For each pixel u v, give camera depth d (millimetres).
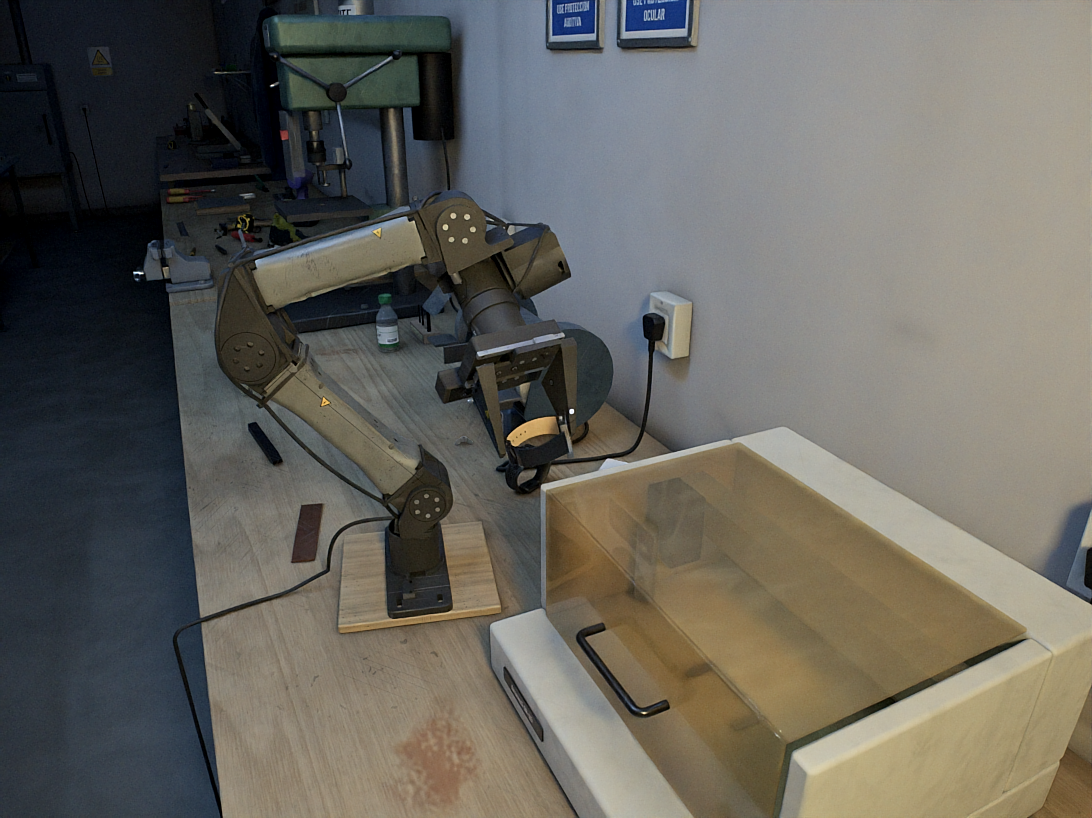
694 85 1076
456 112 1946
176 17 7757
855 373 904
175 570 2480
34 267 6173
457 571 976
